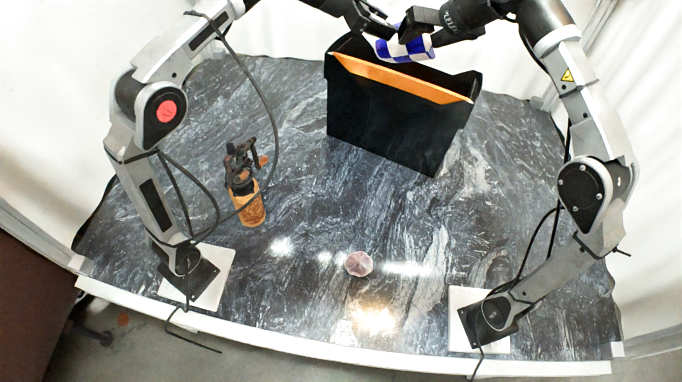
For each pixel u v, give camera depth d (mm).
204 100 941
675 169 472
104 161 703
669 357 1204
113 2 591
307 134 862
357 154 826
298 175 775
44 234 487
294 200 731
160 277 599
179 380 1169
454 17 372
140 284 585
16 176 452
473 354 537
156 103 291
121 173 326
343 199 739
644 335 450
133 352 1213
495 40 902
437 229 702
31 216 497
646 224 547
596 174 242
